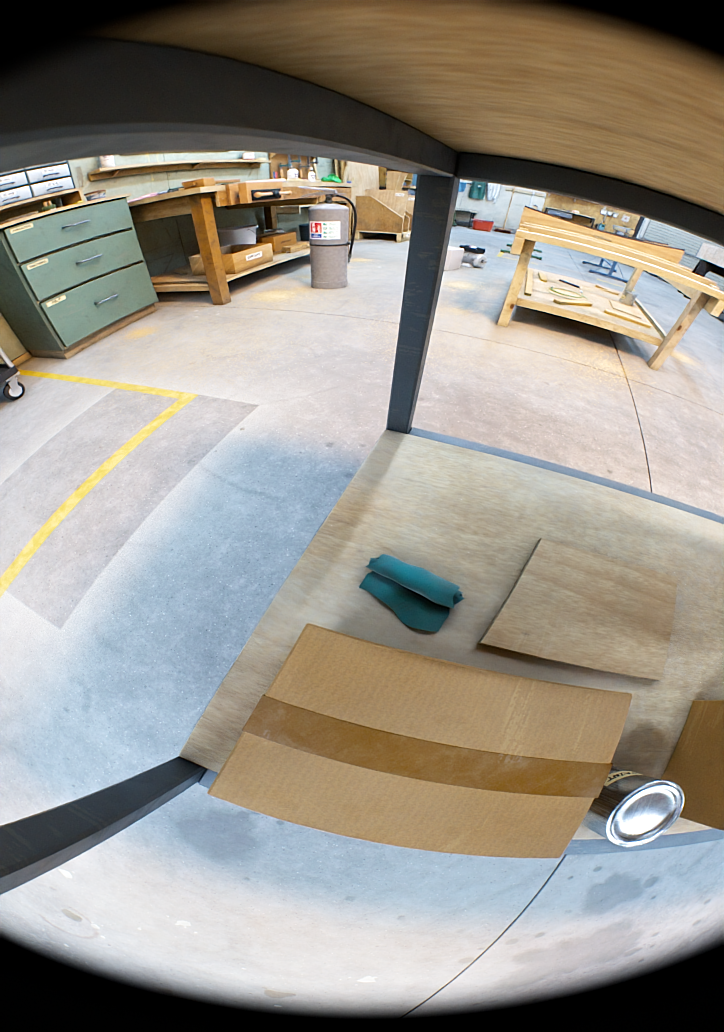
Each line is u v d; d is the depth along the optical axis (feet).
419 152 0.485
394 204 8.767
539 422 3.382
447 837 0.591
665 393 4.061
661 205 0.591
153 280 5.295
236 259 4.911
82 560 2.260
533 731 0.825
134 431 3.135
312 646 1.003
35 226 2.231
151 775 0.780
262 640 1.408
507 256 9.496
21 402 3.538
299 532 2.512
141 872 0.796
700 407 3.952
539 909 0.654
